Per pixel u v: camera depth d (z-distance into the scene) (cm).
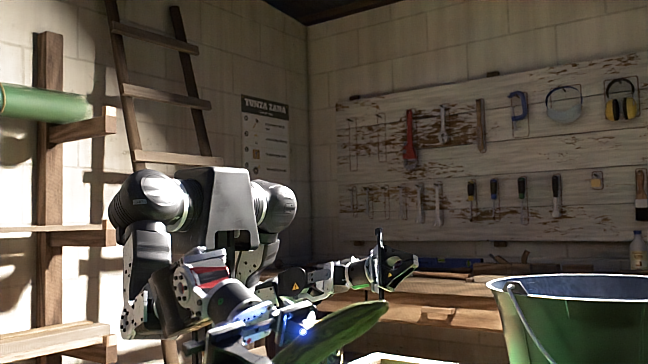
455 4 316.7
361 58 351.2
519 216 287.7
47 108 206.7
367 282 114.5
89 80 246.4
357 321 57.6
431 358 317.3
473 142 303.1
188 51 273.7
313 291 123.3
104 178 249.5
